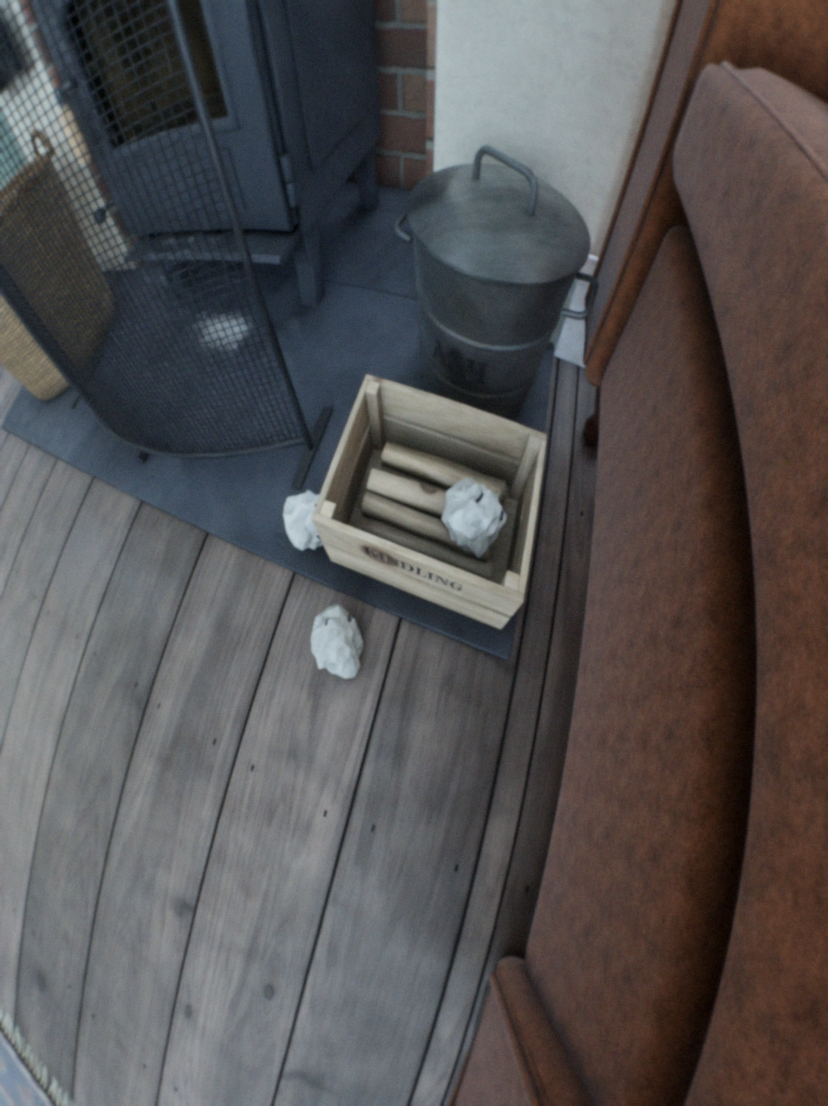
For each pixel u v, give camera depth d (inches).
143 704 15.78
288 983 12.16
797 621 2.41
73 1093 8.26
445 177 13.36
